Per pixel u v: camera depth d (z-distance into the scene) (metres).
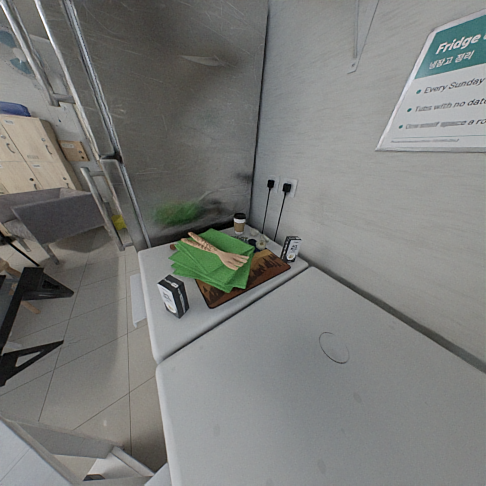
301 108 0.575
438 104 0.331
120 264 1.800
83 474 0.642
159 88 0.460
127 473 0.573
